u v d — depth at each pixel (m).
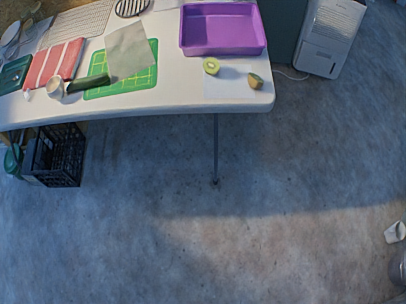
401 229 1.193
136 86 0.831
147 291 1.278
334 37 1.357
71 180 1.408
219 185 1.480
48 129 1.543
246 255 1.331
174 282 1.294
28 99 0.861
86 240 1.384
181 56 0.873
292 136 1.574
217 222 1.404
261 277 1.282
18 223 1.421
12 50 1.017
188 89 0.818
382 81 1.746
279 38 1.548
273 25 1.461
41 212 1.450
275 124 1.609
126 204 1.459
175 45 0.895
